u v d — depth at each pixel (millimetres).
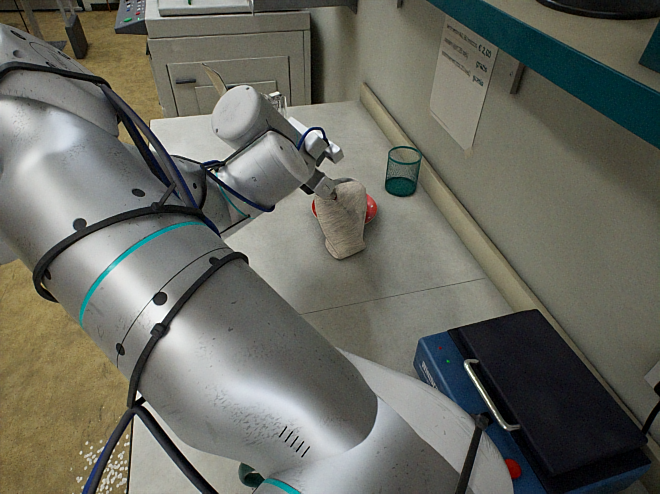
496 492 242
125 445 1528
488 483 239
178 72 1820
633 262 602
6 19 4760
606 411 588
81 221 271
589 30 381
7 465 1480
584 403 596
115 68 3921
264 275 910
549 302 777
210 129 1357
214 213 645
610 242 632
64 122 313
